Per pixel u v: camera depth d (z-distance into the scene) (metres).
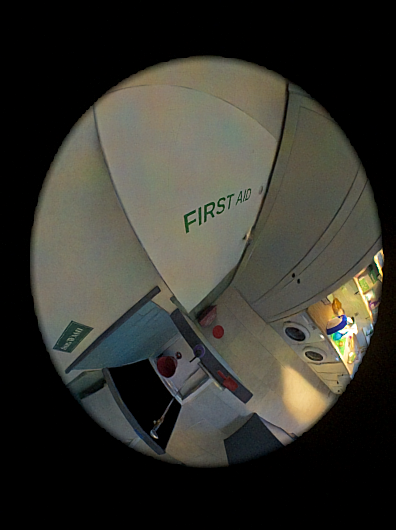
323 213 0.318
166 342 1.043
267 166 0.156
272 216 0.649
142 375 0.612
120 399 0.211
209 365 0.448
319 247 0.417
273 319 1.184
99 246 0.135
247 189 0.160
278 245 0.722
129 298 0.275
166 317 0.574
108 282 0.187
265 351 1.152
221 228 0.177
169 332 0.842
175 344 1.144
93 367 0.206
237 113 0.050
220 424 0.535
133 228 0.070
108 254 0.160
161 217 0.085
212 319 1.262
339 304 0.516
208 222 0.141
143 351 0.655
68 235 0.067
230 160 0.094
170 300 0.504
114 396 0.205
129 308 0.296
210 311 1.105
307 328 0.718
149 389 0.528
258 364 1.056
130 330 0.353
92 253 0.126
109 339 0.258
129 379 0.437
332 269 0.364
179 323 0.576
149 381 0.622
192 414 0.645
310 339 0.698
